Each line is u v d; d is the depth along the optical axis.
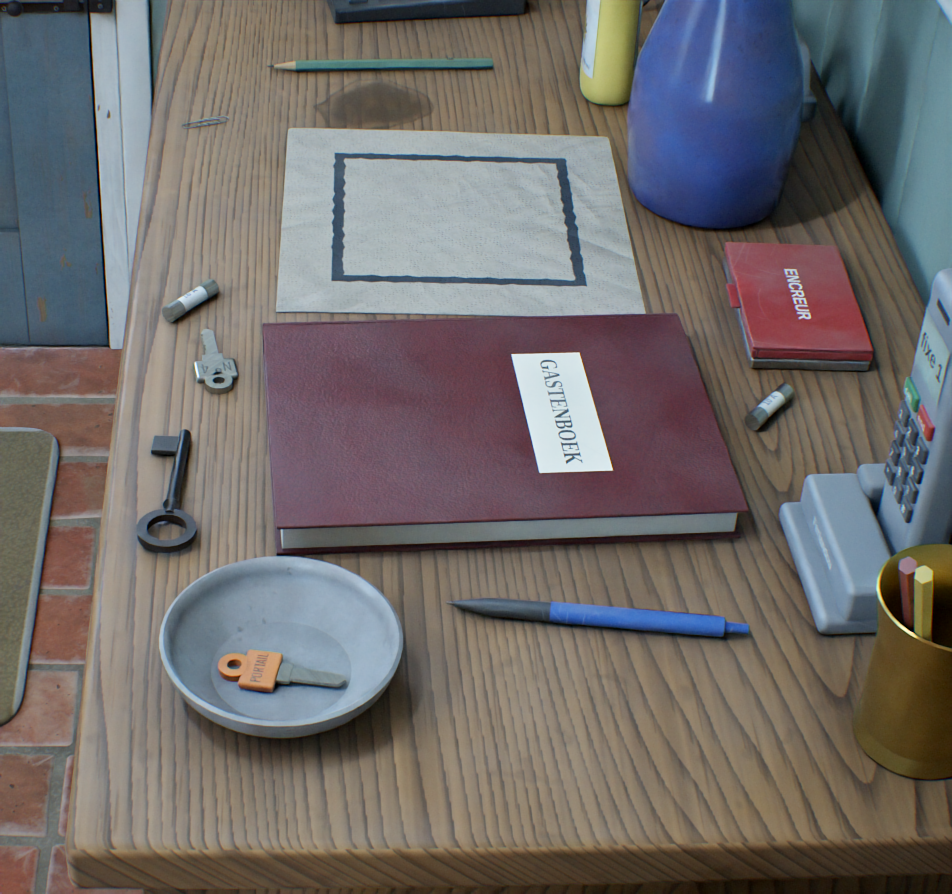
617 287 1.150
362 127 1.295
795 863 0.827
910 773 0.846
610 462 0.983
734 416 1.056
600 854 0.817
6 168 2.319
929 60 1.186
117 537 0.959
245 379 1.067
